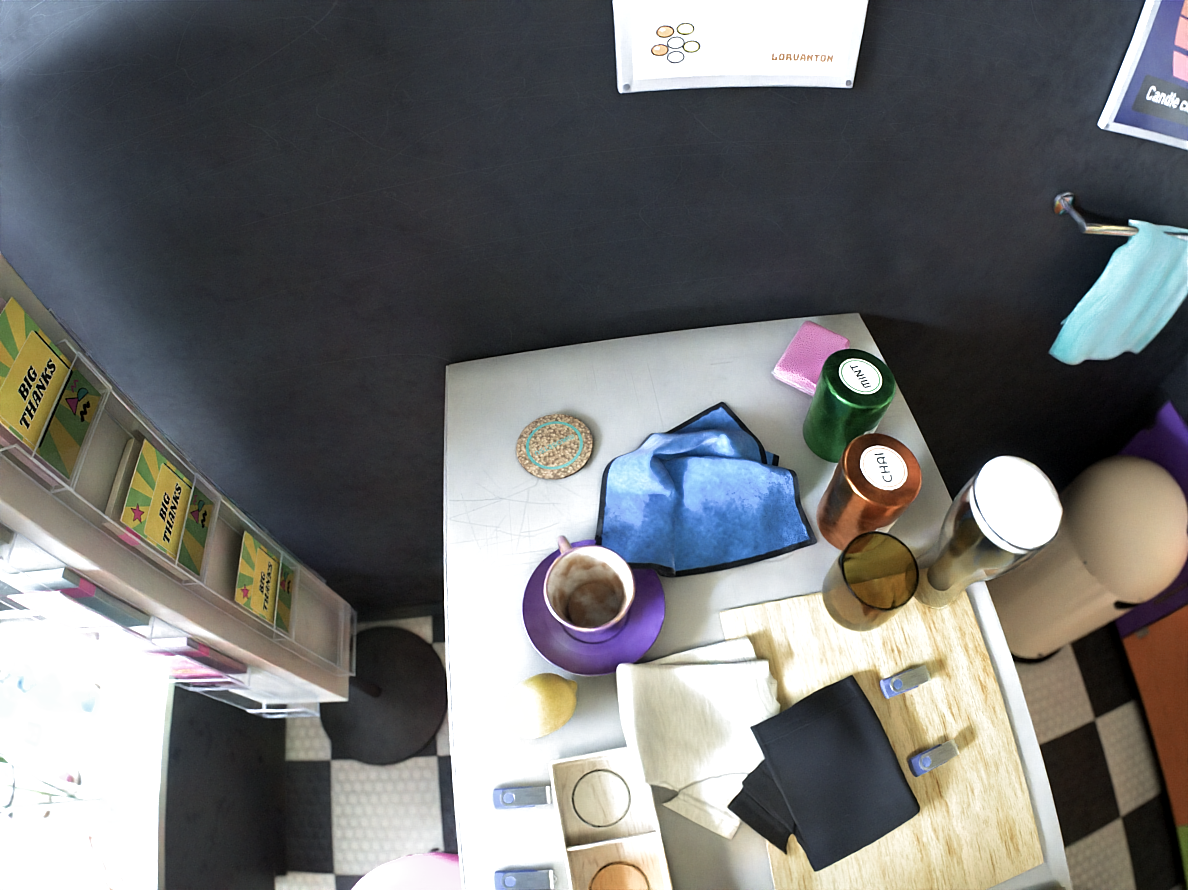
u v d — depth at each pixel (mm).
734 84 471
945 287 739
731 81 468
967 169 569
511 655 556
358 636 1501
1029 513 381
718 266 682
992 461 418
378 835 1232
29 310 400
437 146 506
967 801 435
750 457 640
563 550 546
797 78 466
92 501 482
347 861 1195
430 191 547
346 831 1237
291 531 1083
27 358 377
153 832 799
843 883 414
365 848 1214
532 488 654
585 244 634
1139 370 977
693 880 434
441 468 970
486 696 536
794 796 455
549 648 544
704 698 513
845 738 469
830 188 593
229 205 507
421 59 429
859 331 749
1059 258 694
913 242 666
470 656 558
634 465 616
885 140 539
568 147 528
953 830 423
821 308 759
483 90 465
